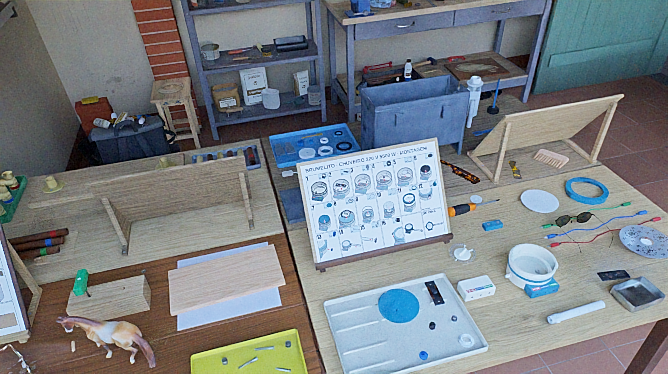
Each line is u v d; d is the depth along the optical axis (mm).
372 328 1208
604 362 1971
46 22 3063
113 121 2696
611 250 1393
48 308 1309
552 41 3564
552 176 1687
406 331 1197
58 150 2991
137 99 3515
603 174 1684
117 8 3119
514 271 1281
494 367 1969
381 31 3072
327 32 3590
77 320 1092
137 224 1573
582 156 1776
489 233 1470
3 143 2319
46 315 1291
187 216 1595
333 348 1170
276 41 3480
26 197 1718
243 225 1547
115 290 1259
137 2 3019
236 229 1533
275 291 1317
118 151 2637
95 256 1462
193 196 1506
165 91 3159
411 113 1646
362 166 1371
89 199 1693
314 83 3806
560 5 3396
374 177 1381
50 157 2845
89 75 3325
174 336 1218
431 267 1368
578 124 1731
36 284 1333
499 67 3698
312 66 3713
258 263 1384
